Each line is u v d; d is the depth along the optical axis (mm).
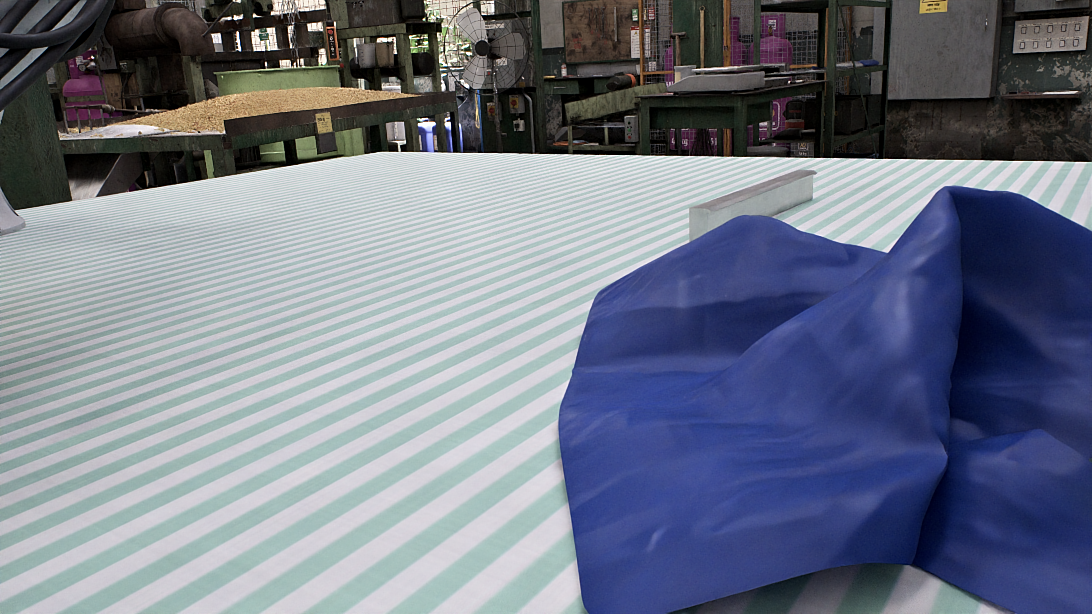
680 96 3980
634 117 6111
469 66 5269
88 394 374
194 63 6368
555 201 814
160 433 328
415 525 251
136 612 218
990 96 6680
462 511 258
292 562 236
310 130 3381
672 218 696
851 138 5108
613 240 626
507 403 338
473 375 370
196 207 910
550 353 392
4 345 454
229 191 1024
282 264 610
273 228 757
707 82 3903
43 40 340
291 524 256
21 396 377
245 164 5259
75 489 286
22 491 287
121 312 506
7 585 233
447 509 259
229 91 5422
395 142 10025
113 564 240
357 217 789
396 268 578
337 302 501
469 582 222
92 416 349
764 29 7152
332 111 3527
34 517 269
